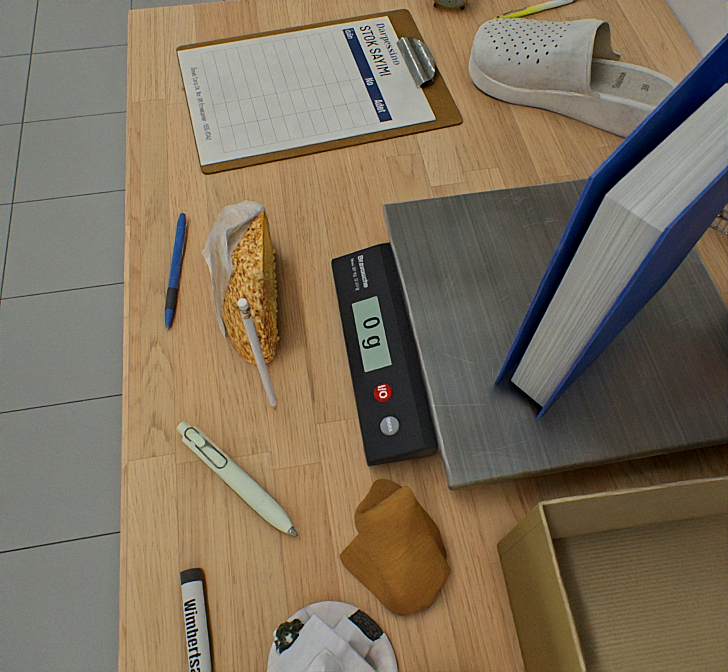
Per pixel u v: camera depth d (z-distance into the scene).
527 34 0.740
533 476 0.518
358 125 0.757
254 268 0.532
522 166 0.736
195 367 0.603
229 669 0.480
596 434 0.529
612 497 0.413
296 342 0.618
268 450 0.565
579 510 0.435
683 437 0.529
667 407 0.542
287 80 0.794
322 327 0.627
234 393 0.591
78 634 1.279
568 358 0.455
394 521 0.469
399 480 0.553
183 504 0.540
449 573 0.516
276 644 0.466
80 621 1.290
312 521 0.535
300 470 0.556
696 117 0.362
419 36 0.842
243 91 0.783
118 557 1.352
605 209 0.340
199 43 0.828
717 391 0.551
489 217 0.641
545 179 0.727
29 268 1.709
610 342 0.567
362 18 0.859
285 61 0.811
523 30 0.746
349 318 0.611
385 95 0.783
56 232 1.769
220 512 0.537
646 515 0.491
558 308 0.426
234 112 0.765
